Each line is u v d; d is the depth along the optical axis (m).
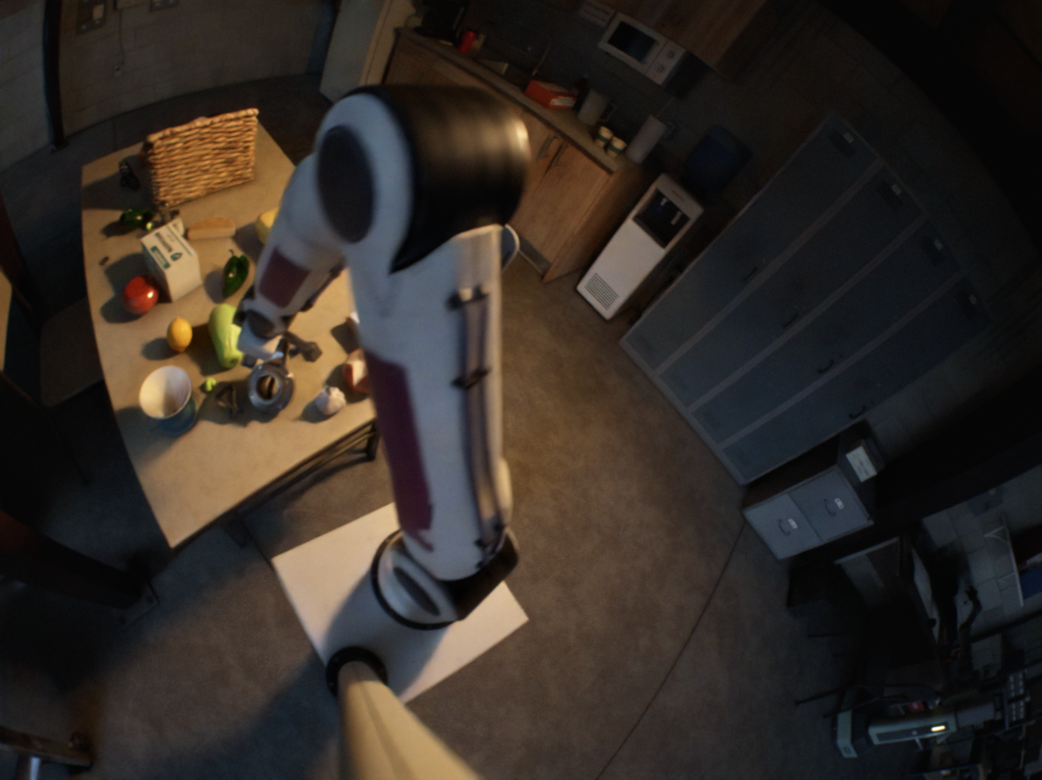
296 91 2.644
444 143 0.155
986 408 1.416
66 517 0.799
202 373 0.684
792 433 2.019
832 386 1.754
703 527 2.098
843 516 1.828
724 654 1.737
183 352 0.680
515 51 2.283
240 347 0.498
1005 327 1.187
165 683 0.769
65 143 1.255
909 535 1.869
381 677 0.474
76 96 1.098
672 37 1.439
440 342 0.221
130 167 0.718
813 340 1.729
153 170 0.666
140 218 0.704
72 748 0.361
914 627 1.893
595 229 2.348
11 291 0.480
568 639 1.488
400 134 0.146
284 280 0.320
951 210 1.196
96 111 1.391
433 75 2.160
